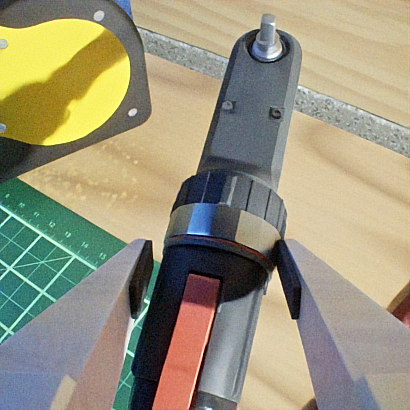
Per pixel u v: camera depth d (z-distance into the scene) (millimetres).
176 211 145
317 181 271
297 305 117
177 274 132
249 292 132
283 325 221
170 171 279
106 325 91
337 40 276
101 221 260
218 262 131
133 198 268
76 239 250
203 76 329
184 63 369
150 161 284
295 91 171
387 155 281
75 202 268
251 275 133
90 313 94
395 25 247
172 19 341
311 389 203
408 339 82
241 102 167
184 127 300
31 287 234
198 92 319
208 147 161
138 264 128
